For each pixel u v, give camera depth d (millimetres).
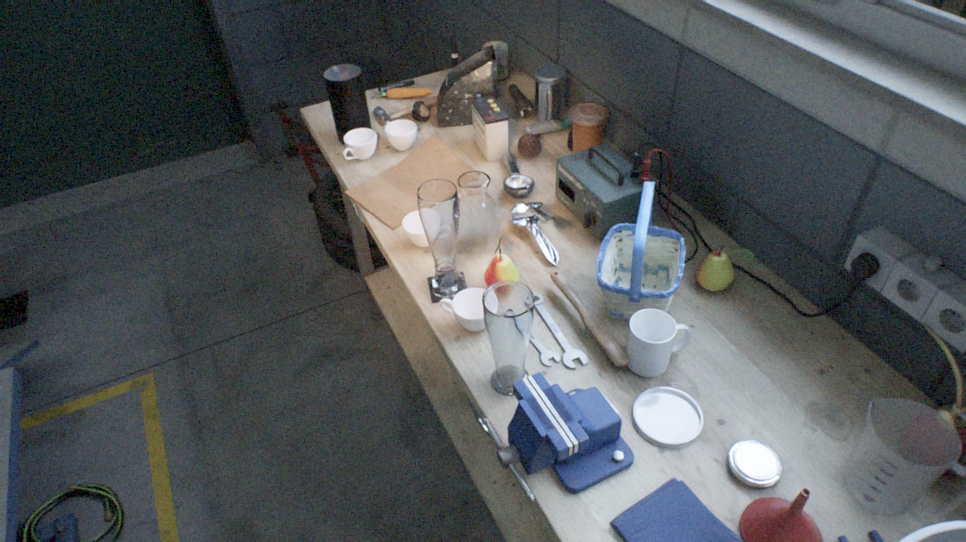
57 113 3108
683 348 1255
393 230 1559
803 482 1044
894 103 1005
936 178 1011
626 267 1401
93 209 3228
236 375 2419
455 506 2003
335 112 1775
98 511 2047
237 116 3500
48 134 3144
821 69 1125
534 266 1444
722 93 1362
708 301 1342
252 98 3256
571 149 1757
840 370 1200
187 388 2386
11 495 1620
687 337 1209
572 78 1876
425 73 3029
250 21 3046
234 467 2138
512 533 1679
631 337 1175
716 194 1485
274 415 2281
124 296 2759
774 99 1245
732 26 1271
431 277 1430
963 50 995
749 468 1041
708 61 1369
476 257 1474
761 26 1187
